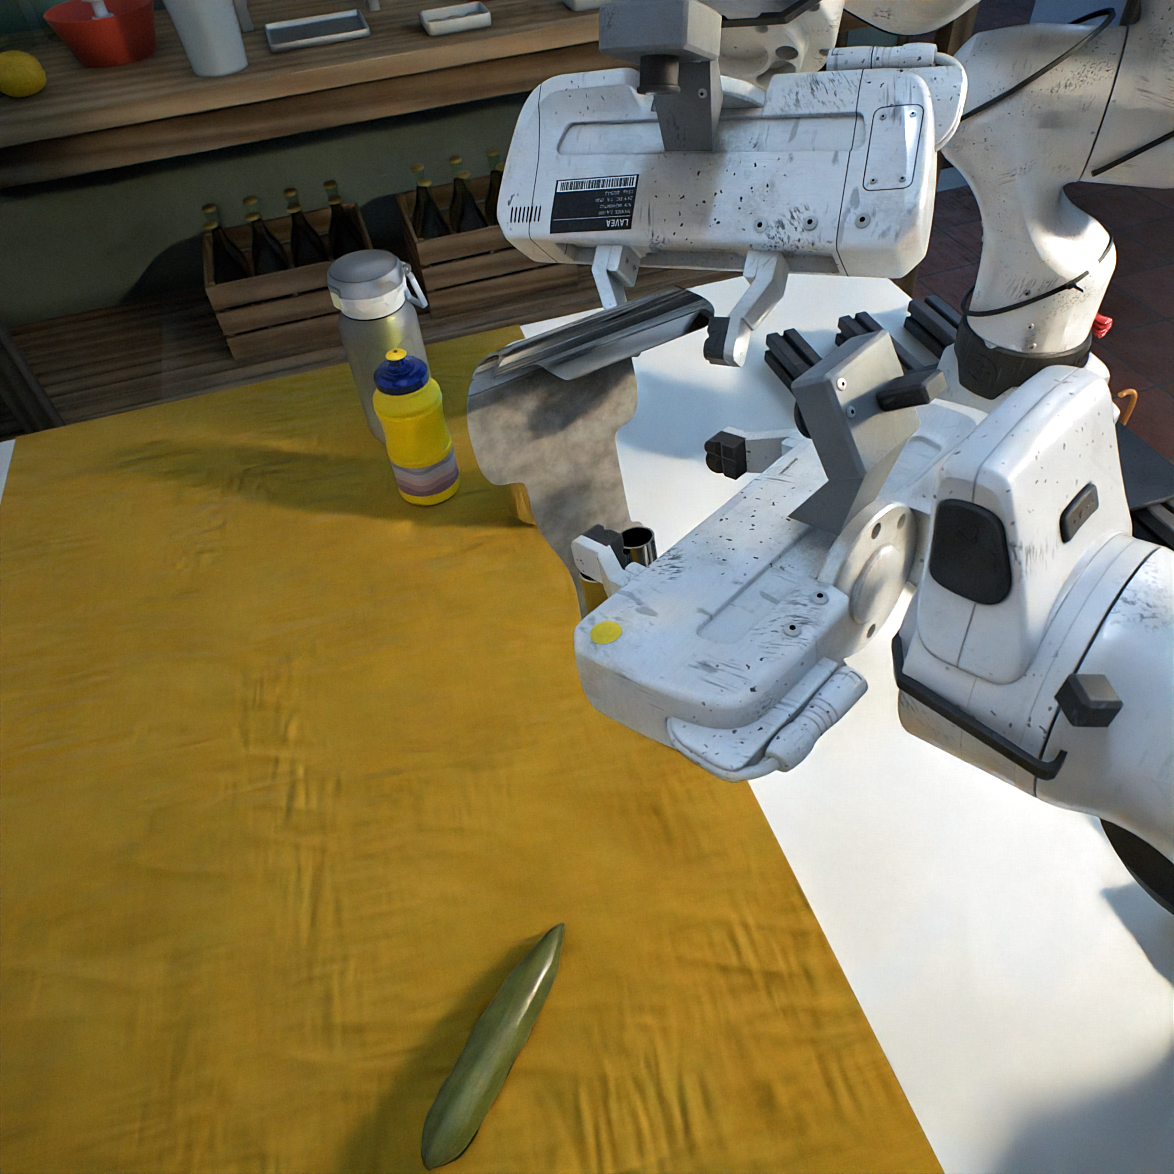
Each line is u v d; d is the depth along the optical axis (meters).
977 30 4.117
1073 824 0.695
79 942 0.682
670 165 0.387
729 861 0.692
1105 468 0.258
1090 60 0.659
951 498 0.241
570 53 1.798
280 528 0.996
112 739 0.812
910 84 0.345
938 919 0.652
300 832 0.734
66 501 1.055
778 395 1.106
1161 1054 0.583
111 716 0.830
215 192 2.308
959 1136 0.559
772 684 0.279
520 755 0.771
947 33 2.019
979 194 0.755
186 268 2.417
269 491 1.043
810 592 0.303
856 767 0.742
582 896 0.681
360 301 0.929
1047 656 0.247
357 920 0.680
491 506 0.998
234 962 0.664
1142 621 0.239
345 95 1.723
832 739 0.762
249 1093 0.602
